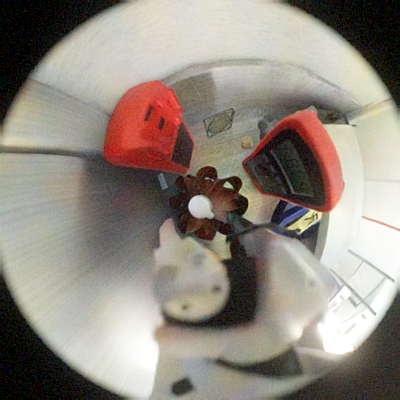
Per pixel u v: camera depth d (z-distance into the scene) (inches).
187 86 2.54
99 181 2.22
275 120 4.64
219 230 4.92
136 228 3.45
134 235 3.20
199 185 4.76
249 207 6.40
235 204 4.04
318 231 5.44
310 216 4.29
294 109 4.11
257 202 6.26
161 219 5.47
